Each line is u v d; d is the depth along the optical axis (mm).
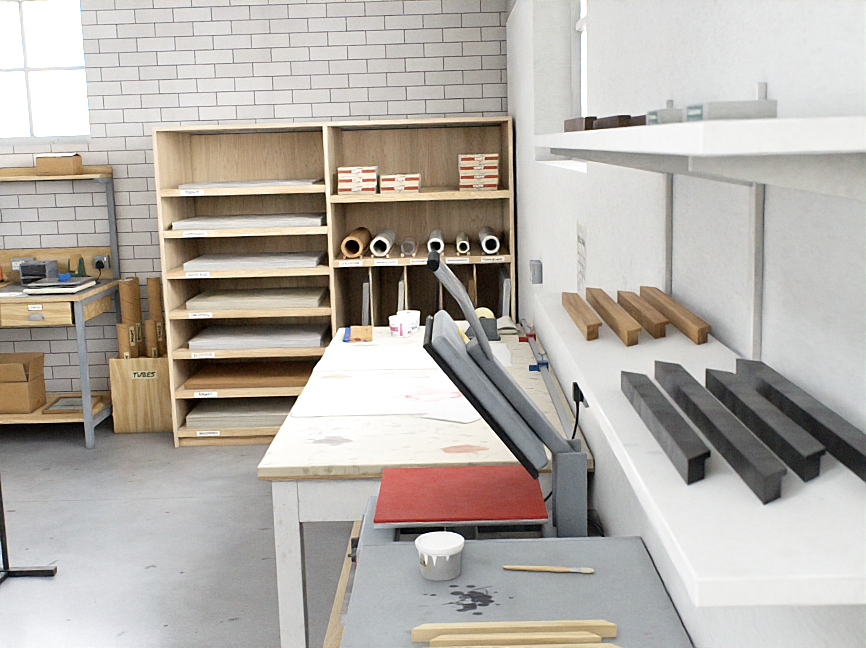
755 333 1294
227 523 4972
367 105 6716
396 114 6723
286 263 6143
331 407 3523
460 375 2303
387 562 2085
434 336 2329
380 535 2455
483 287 6886
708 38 1518
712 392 1151
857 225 980
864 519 770
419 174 6097
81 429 6741
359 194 6039
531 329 4887
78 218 6854
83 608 4091
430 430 3223
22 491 5535
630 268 2238
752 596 677
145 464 5947
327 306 6182
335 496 2949
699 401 1034
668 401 1037
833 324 1049
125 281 6642
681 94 1704
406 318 4768
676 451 892
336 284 6224
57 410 6436
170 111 6735
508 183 6073
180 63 6685
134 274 6910
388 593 1941
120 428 6623
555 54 4611
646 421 1030
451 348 2295
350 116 6728
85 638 3838
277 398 6682
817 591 676
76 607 4102
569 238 3384
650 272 2012
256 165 6773
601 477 2780
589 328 1475
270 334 6410
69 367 7018
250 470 5779
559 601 1886
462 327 4828
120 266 6903
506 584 1965
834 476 867
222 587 4248
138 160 6788
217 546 4688
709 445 964
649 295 1760
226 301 6184
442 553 1969
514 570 2028
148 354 6726
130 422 6616
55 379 7032
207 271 6091
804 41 1111
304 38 6652
